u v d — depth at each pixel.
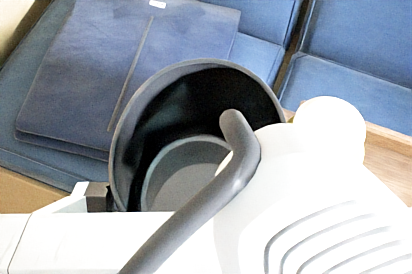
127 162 0.277
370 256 0.098
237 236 0.098
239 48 1.131
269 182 0.096
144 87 0.264
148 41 1.040
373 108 1.078
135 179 0.319
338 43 1.127
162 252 0.096
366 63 1.142
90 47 1.024
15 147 0.975
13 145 0.976
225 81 0.283
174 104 0.302
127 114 0.259
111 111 0.955
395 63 1.115
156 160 0.331
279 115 0.259
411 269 0.101
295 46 1.239
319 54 1.166
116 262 0.184
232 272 0.102
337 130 0.559
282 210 0.095
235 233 0.098
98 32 1.044
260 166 0.097
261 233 0.097
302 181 0.095
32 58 1.075
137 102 0.265
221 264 0.103
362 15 1.057
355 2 1.041
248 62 1.113
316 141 0.105
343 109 0.574
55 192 1.008
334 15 1.080
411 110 1.080
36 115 0.940
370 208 0.098
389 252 0.098
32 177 0.998
